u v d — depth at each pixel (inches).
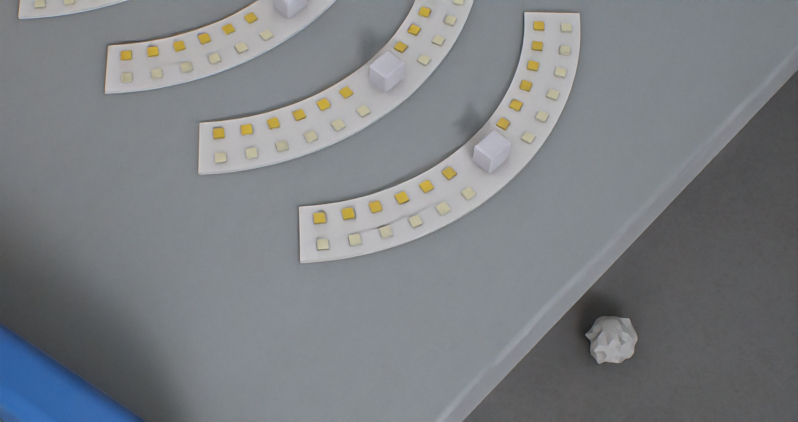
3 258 16.91
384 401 15.93
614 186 17.88
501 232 17.39
